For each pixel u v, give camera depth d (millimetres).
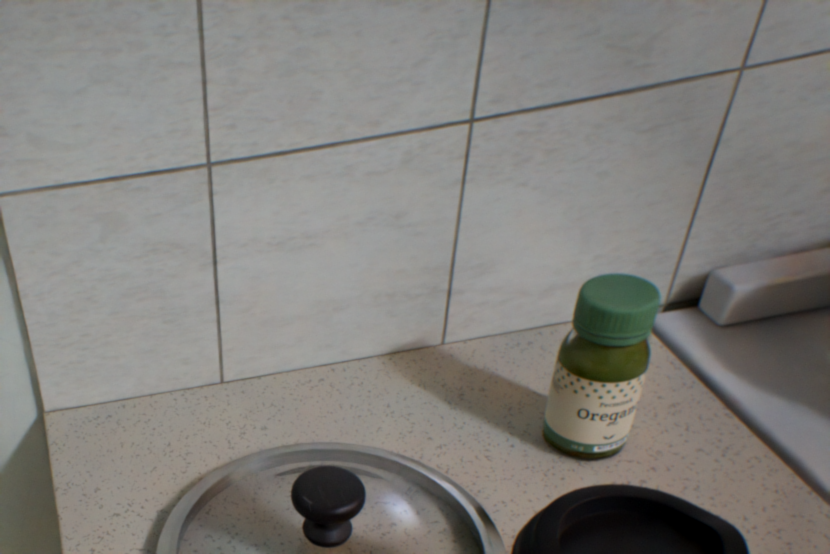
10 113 538
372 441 622
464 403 643
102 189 573
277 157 581
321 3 534
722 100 616
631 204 648
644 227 661
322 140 580
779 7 588
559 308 690
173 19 524
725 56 599
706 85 608
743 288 663
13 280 606
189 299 629
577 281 678
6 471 698
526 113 595
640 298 539
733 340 671
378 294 654
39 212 575
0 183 560
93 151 559
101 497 600
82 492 605
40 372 643
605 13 568
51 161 558
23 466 698
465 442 615
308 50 547
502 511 570
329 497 505
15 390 656
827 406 618
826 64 615
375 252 633
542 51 574
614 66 588
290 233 613
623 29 576
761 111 626
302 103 564
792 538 544
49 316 618
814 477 578
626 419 577
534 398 642
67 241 589
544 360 670
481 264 655
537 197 631
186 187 582
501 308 680
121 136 556
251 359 667
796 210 676
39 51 522
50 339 629
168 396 669
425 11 547
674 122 618
